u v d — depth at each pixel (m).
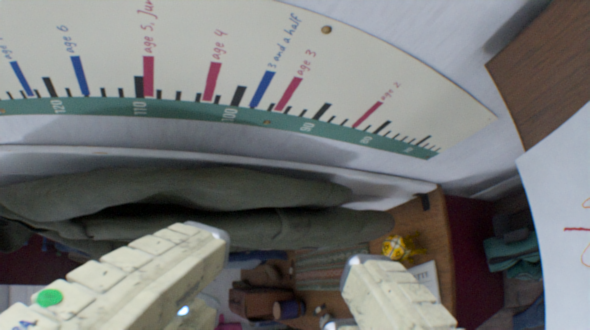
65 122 0.296
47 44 0.175
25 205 0.300
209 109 0.285
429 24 0.137
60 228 0.362
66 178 0.289
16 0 0.122
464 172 0.410
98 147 0.357
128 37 0.183
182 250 0.077
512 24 0.087
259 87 0.248
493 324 0.462
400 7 0.132
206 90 0.254
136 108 0.278
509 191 0.461
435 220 0.477
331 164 0.416
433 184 0.472
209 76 0.234
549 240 0.075
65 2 0.138
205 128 0.325
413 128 0.288
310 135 0.333
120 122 0.306
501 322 0.430
